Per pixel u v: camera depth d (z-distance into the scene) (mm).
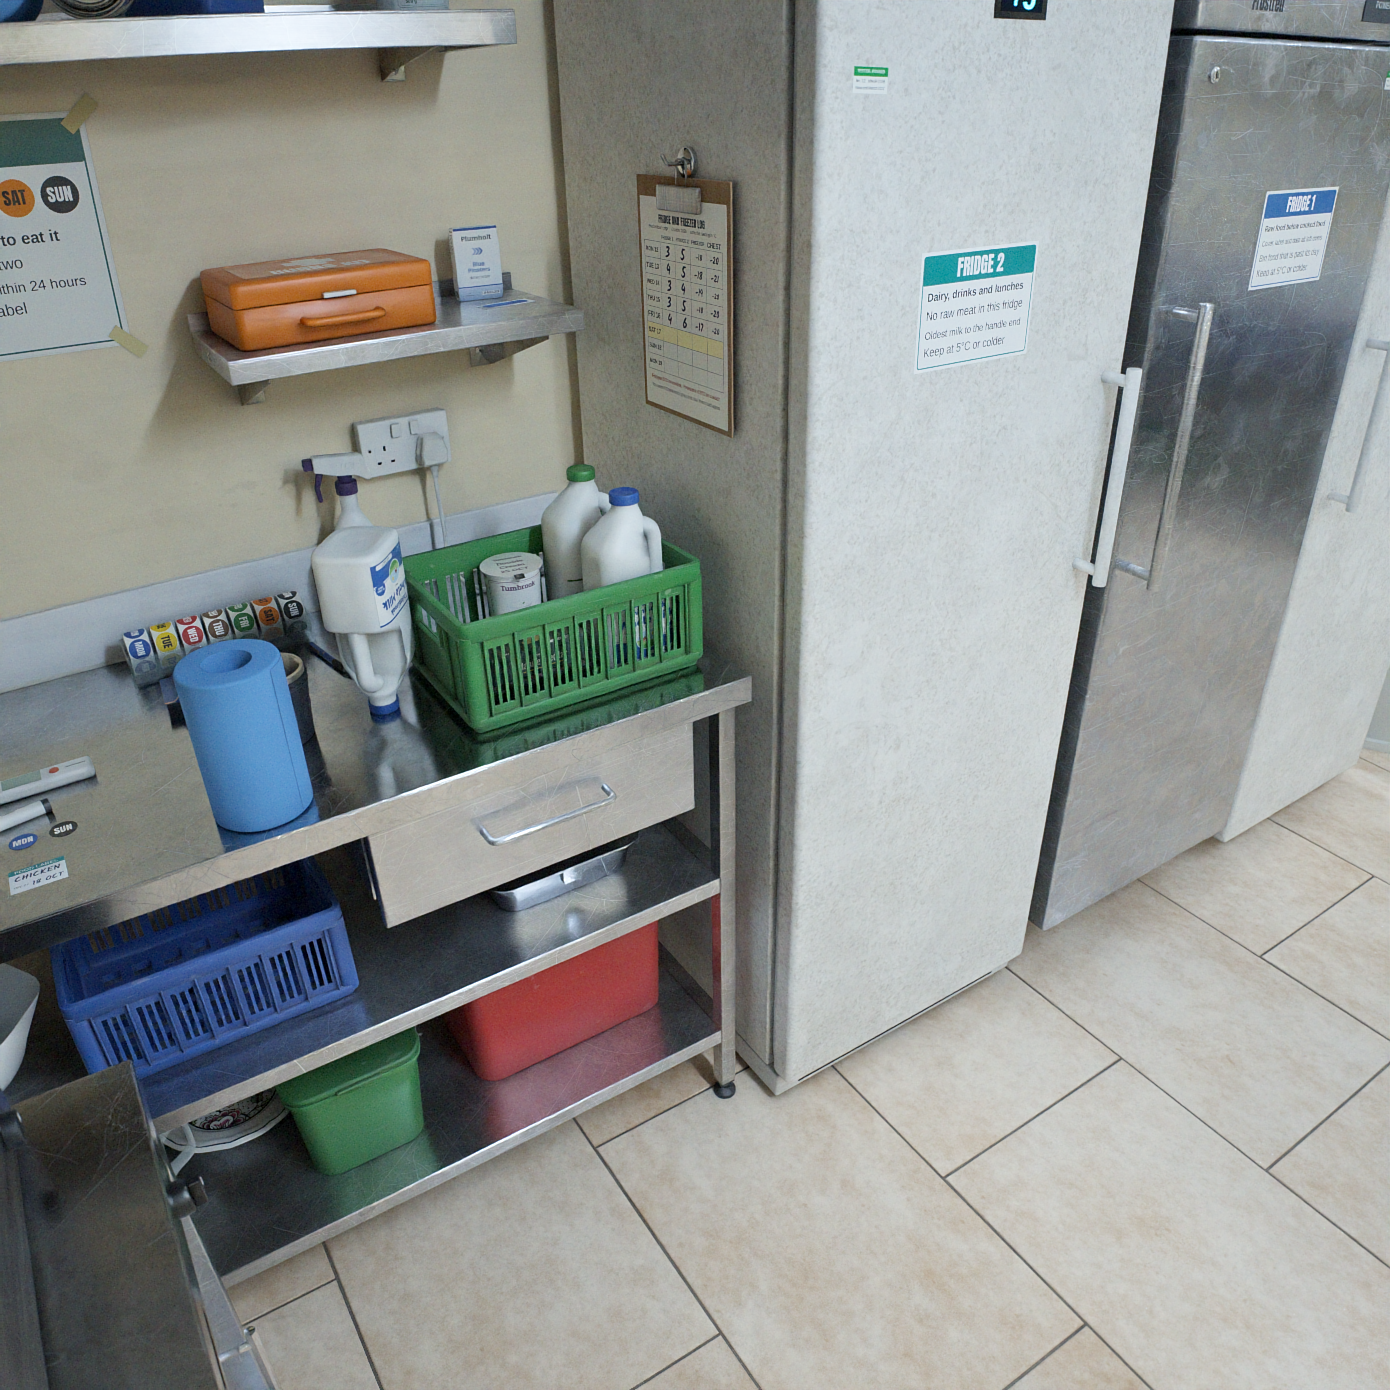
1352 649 2469
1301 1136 1874
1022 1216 1764
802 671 1504
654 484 1703
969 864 1933
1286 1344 1553
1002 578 1650
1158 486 1759
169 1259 780
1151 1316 1605
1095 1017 2140
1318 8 1507
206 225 1460
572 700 1476
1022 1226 1748
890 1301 1646
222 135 1425
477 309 1569
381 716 1466
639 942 1857
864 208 1237
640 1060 1853
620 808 1524
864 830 1722
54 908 1131
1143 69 1380
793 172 1236
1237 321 1695
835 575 1455
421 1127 1728
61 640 1572
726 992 1868
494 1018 1746
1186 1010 2146
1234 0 1409
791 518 1419
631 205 1526
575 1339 1607
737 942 1922
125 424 1509
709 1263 1711
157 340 1487
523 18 1568
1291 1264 1664
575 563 1566
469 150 1607
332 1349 1596
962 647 1666
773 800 1674
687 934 2101
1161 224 1525
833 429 1349
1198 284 1604
